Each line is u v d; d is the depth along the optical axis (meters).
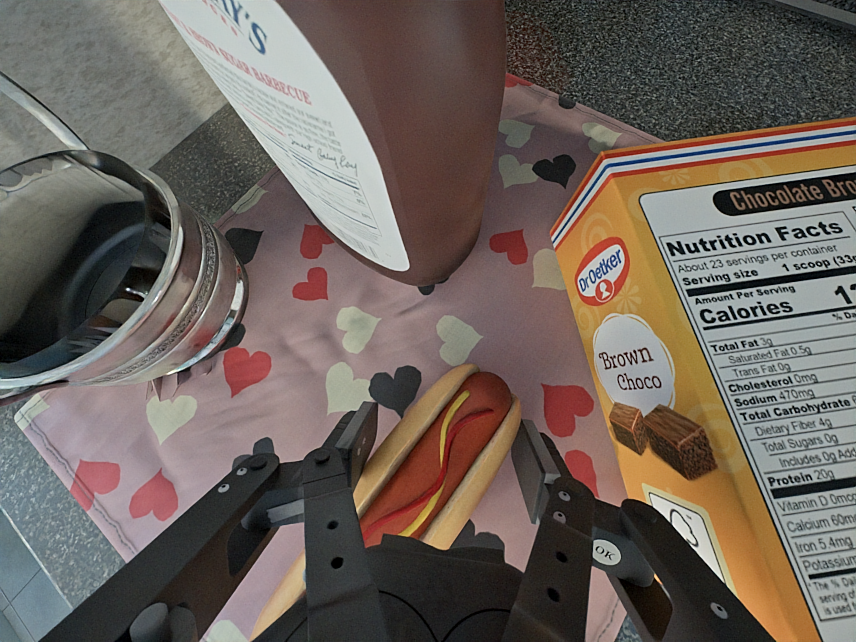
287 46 0.052
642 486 0.120
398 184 0.075
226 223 0.188
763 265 0.099
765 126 0.192
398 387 0.152
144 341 0.117
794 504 0.078
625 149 0.116
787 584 0.073
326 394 0.152
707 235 0.103
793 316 0.093
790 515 0.077
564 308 0.160
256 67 0.061
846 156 0.111
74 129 0.169
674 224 0.105
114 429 0.152
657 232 0.105
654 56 0.217
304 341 0.162
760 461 0.082
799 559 0.074
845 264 0.098
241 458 0.145
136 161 0.200
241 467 0.086
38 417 0.156
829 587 0.072
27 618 0.890
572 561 0.061
